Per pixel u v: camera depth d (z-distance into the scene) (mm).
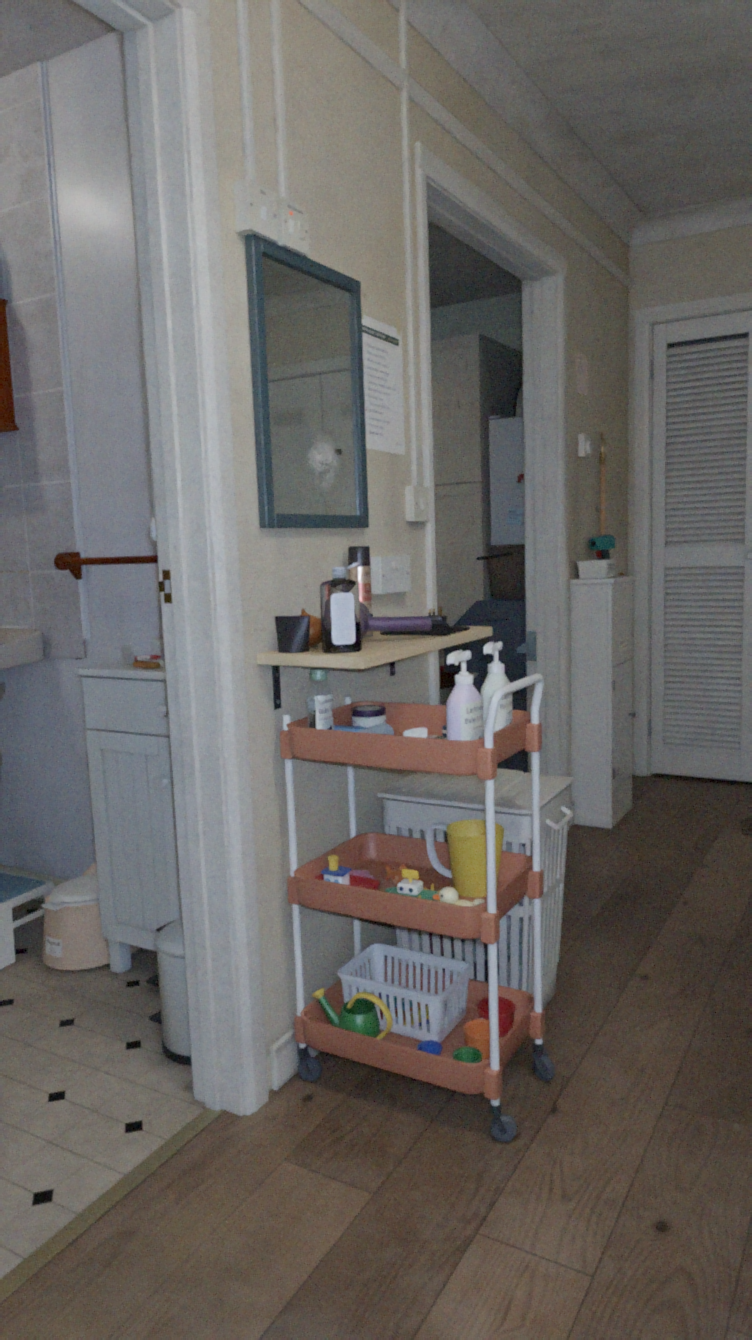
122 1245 1454
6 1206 1551
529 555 3337
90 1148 1695
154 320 1603
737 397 3814
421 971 2022
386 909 1691
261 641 1774
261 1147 1681
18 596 2787
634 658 4146
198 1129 1736
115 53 2335
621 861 3101
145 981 2350
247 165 1668
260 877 1800
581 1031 2039
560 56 2523
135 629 2572
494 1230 1458
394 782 2269
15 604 2799
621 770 3544
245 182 1634
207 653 1660
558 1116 1741
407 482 2269
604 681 3390
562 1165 1604
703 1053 1936
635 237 3907
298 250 1774
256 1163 1638
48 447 2636
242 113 1659
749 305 3722
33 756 2866
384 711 1914
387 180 2128
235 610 1676
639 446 4010
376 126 2076
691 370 3880
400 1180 1581
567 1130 1699
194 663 1679
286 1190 1566
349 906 1733
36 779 2874
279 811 1848
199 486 1618
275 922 1850
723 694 3992
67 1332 1295
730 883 2872
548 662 3355
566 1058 1935
